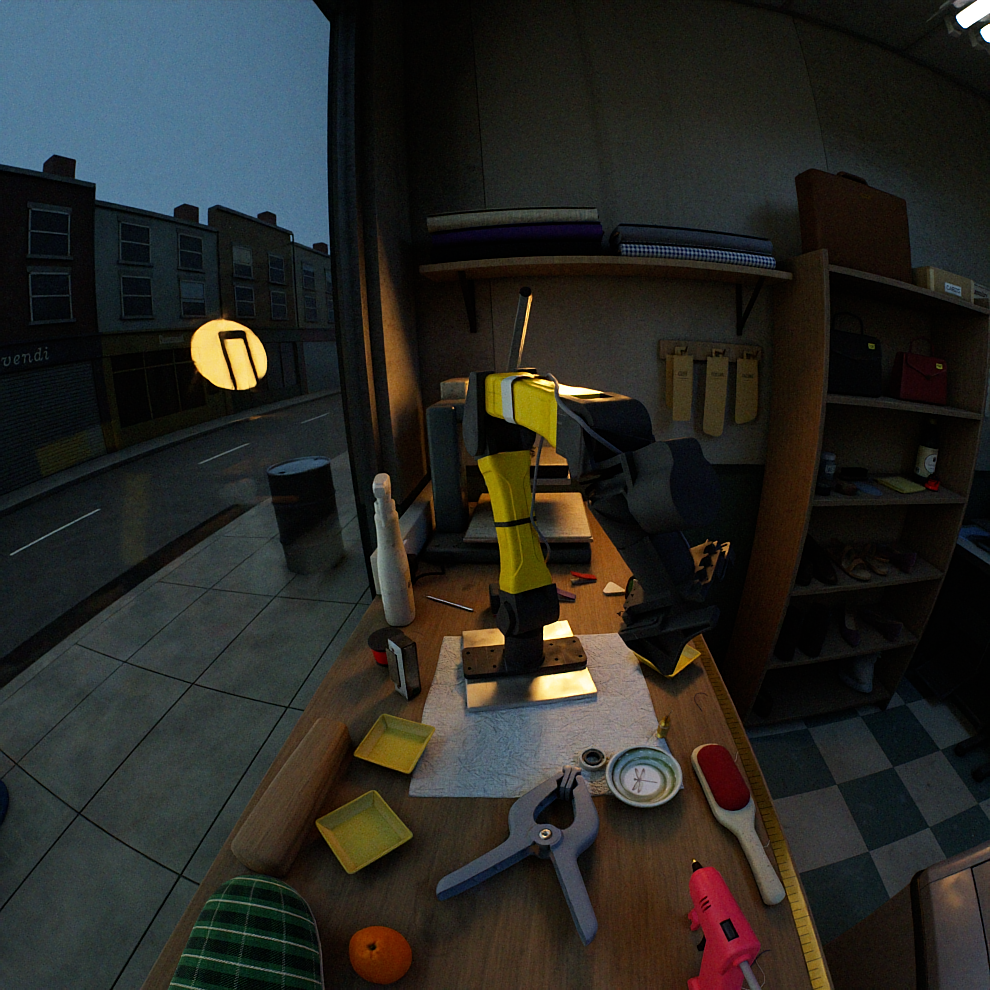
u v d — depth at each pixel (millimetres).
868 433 1171
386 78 866
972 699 1039
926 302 821
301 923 243
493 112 1036
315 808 409
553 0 835
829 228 814
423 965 250
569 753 504
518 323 927
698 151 985
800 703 1321
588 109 992
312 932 244
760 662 1238
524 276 1219
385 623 820
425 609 863
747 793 370
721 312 1160
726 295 1138
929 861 573
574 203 1117
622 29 850
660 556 360
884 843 717
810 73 763
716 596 1480
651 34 839
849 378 950
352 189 865
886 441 1164
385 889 330
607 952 249
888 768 967
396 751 517
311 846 374
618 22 840
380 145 895
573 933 274
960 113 597
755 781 401
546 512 1124
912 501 946
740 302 1132
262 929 220
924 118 679
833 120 817
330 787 450
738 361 1173
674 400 1222
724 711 525
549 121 1026
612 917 284
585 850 366
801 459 1045
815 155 892
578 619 797
